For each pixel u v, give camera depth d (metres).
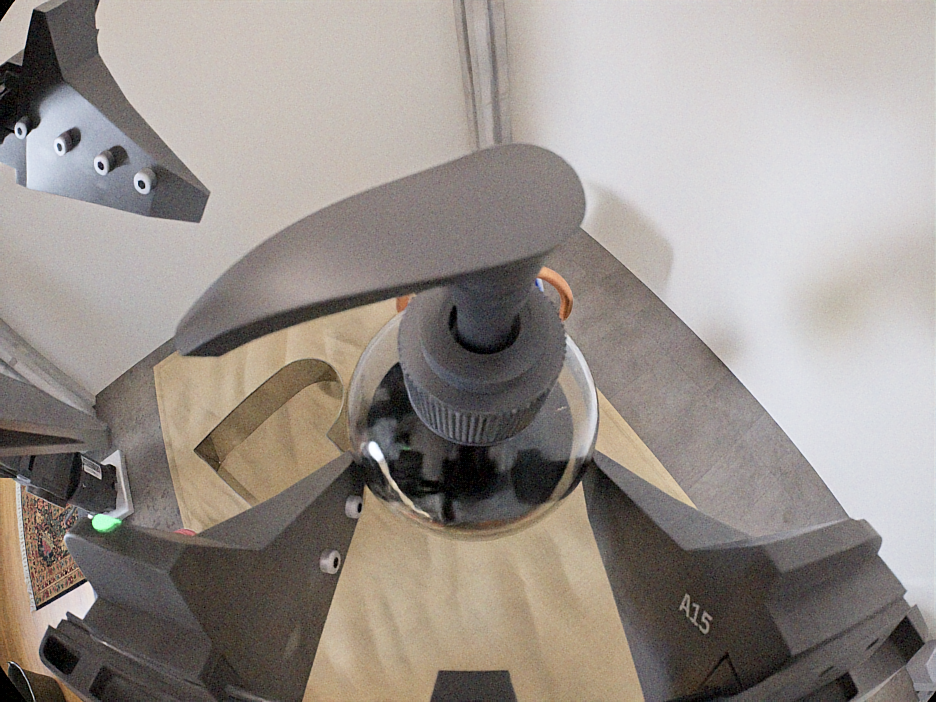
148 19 0.208
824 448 0.291
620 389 0.379
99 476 0.320
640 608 0.079
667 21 0.226
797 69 0.167
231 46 0.279
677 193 0.327
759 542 0.051
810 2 0.128
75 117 0.060
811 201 0.213
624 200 0.395
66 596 0.980
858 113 0.147
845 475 0.273
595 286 0.442
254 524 0.073
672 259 0.378
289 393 0.395
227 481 0.320
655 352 0.395
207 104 0.307
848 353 0.235
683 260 0.365
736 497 0.313
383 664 0.269
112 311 0.379
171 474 0.364
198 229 0.394
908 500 0.204
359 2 0.314
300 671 0.072
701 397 0.366
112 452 0.381
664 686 0.064
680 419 0.357
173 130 0.302
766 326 0.307
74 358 0.373
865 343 0.217
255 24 0.276
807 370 0.282
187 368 0.434
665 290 0.412
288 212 0.453
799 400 0.303
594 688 0.246
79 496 0.286
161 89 0.265
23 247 0.250
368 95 0.402
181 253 0.399
